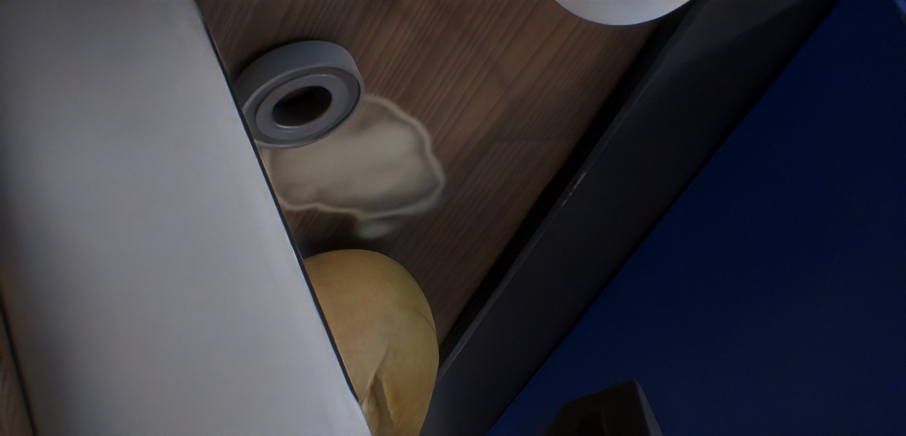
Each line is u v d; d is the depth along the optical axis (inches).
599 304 17.82
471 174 14.23
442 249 15.49
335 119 11.75
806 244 14.35
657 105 13.96
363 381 13.22
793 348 14.70
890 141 13.18
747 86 14.43
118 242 7.96
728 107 14.68
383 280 13.56
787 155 14.44
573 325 18.48
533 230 15.56
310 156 12.57
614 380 17.72
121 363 7.49
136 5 9.16
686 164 15.50
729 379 15.70
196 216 8.22
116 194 8.17
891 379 13.52
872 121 13.35
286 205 13.15
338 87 11.29
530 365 19.15
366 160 13.05
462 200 14.66
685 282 16.20
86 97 8.56
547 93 13.44
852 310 13.88
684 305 16.27
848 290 13.89
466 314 17.18
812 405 14.55
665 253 16.47
